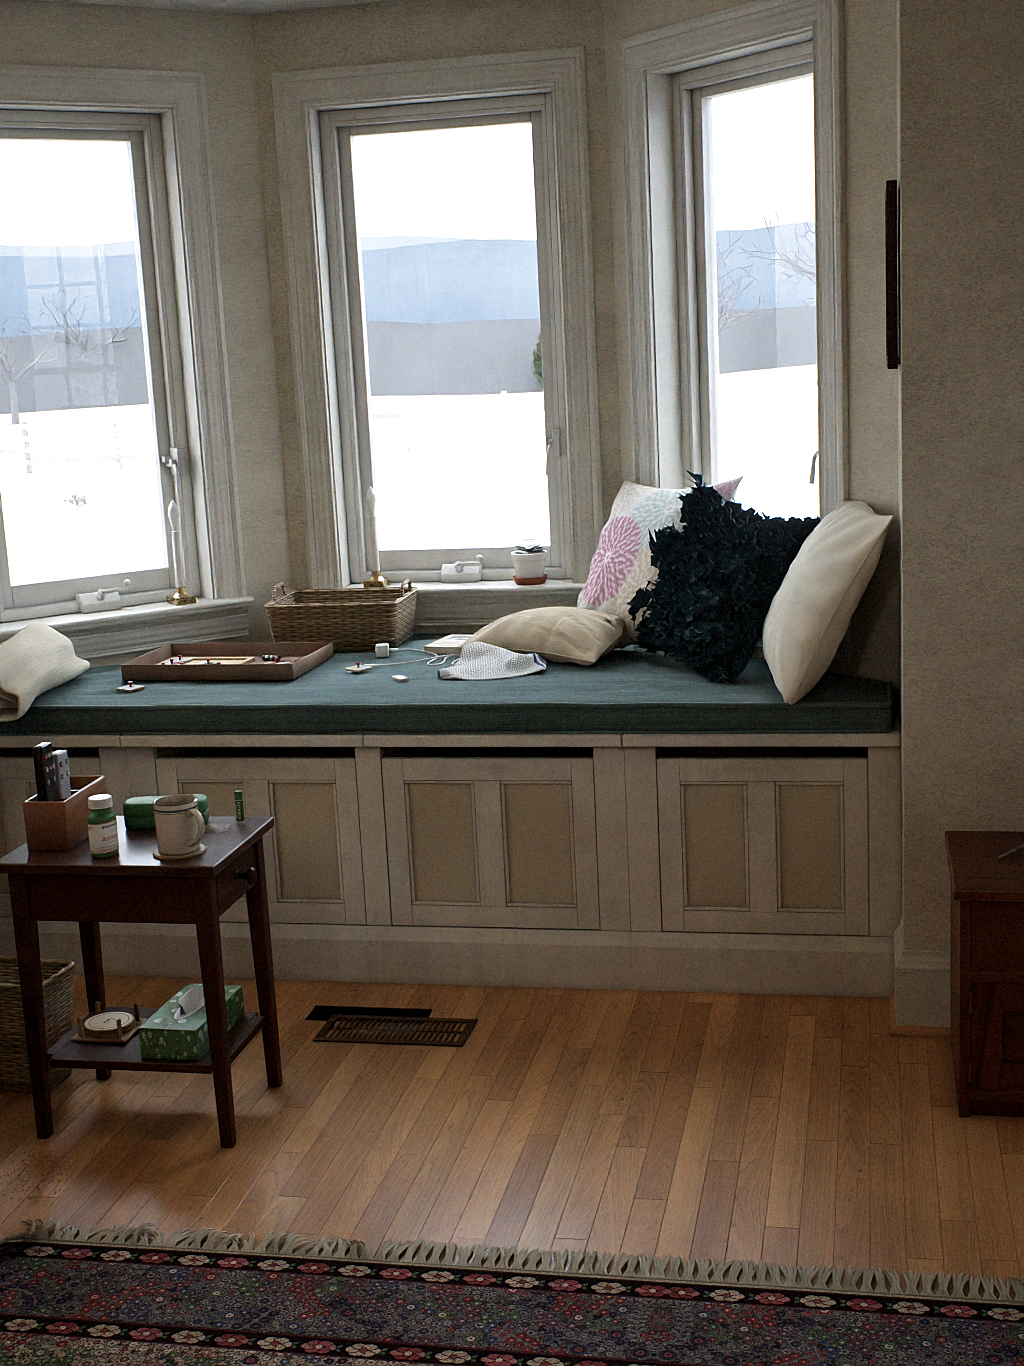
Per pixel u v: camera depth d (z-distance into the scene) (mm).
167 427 4730
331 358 4776
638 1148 3150
